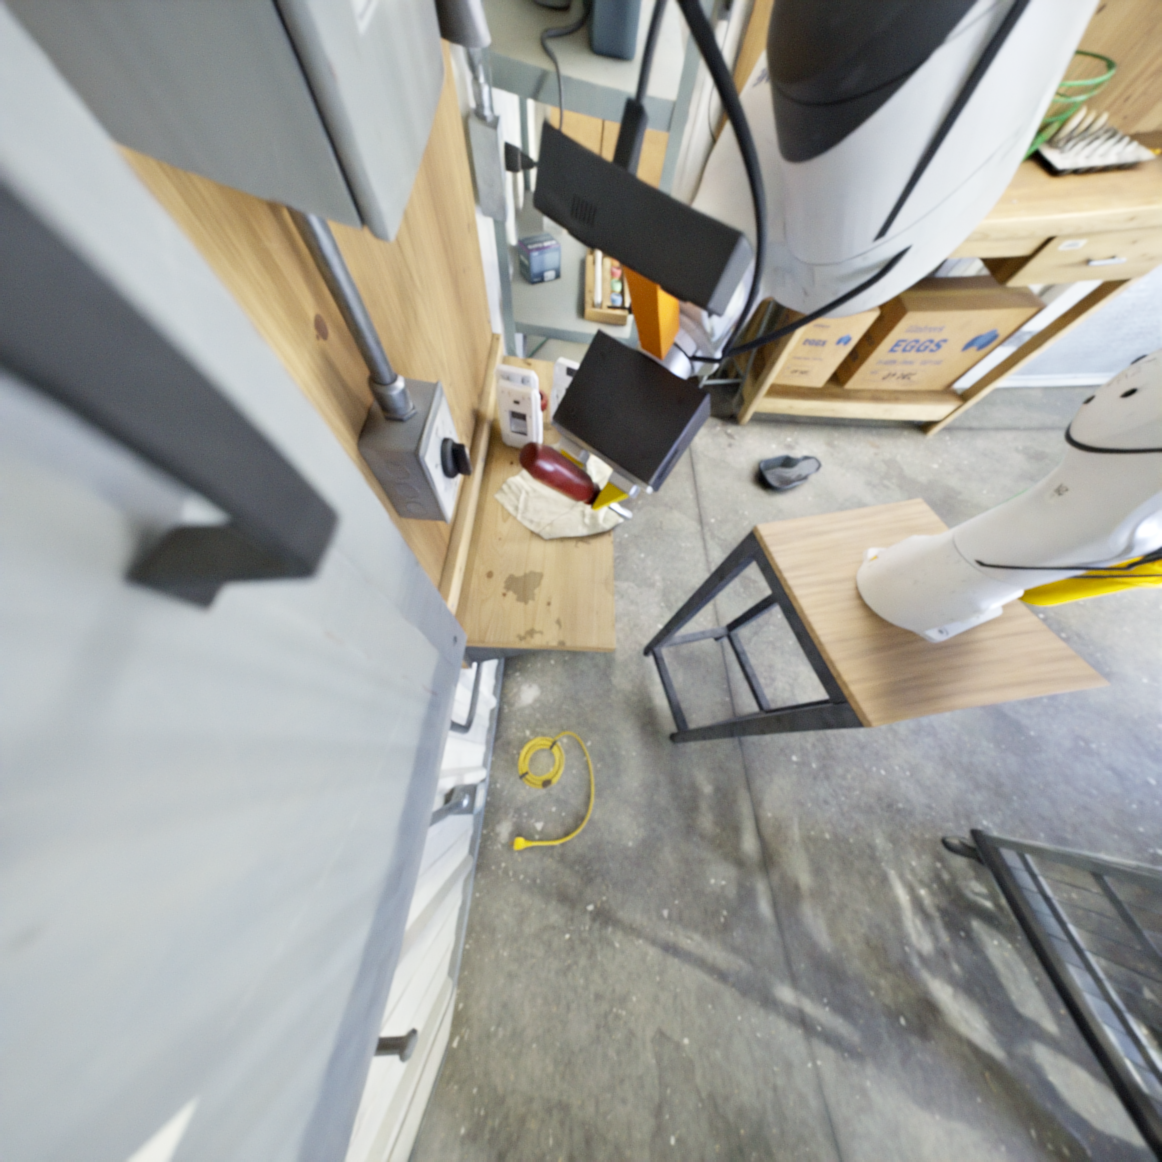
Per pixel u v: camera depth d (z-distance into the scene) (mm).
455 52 680
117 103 150
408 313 402
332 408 278
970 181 210
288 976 123
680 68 808
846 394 2197
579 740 1333
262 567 64
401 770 184
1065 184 1696
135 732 71
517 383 660
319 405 265
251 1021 112
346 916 150
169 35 138
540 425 702
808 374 2142
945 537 565
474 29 453
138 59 143
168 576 66
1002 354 2475
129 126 154
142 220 84
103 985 76
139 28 138
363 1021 186
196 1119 103
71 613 63
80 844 68
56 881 67
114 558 66
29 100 73
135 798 73
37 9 141
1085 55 1663
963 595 561
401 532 397
